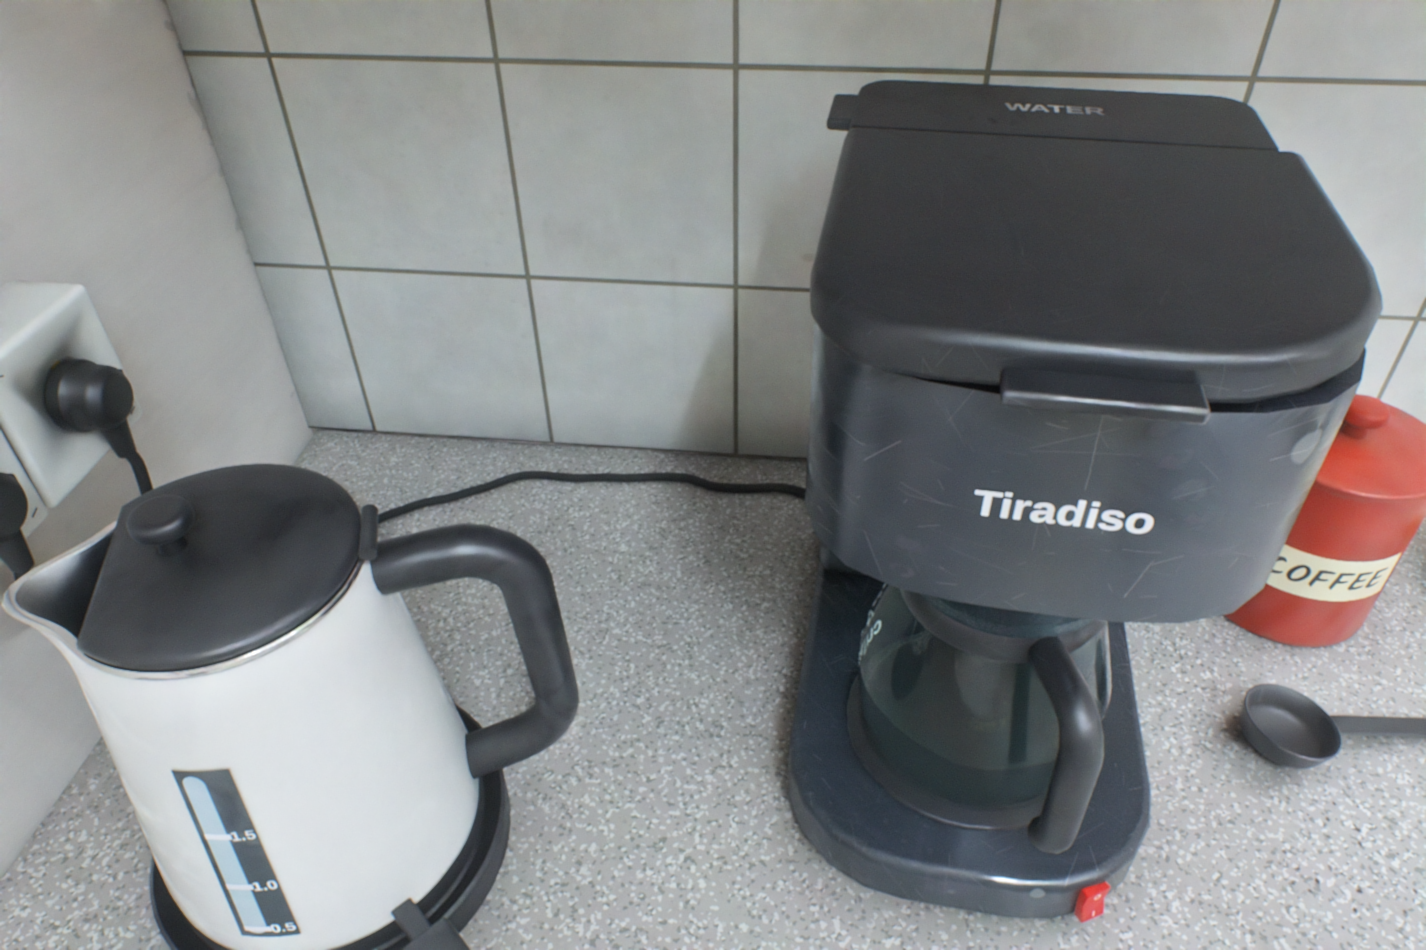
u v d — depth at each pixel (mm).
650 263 709
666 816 562
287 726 401
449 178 687
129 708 385
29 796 568
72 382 499
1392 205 622
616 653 653
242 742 396
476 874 512
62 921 520
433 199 698
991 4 578
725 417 786
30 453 492
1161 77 591
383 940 488
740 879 533
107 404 506
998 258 350
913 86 514
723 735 603
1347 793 567
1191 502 340
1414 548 716
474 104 652
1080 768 415
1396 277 650
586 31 615
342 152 684
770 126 638
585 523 750
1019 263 347
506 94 645
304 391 821
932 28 590
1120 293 330
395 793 456
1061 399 304
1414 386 698
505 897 527
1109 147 424
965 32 589
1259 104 594
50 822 565
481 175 683
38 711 571
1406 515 576
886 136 437
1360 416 583
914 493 362
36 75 539
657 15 604
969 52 596
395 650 444
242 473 447
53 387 498
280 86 660
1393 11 556
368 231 720
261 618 382
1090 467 336
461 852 513
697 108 636
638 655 651
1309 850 540
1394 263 645
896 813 516
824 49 604
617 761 590
